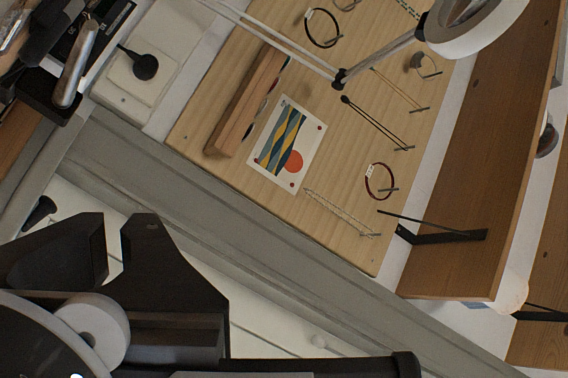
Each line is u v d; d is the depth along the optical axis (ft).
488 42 1.681
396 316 3.310
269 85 2.906
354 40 3.453
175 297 0.423
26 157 2.405
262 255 2.939
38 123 2.366
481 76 3.909
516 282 2.897
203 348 0.368
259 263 2.916
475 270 2.896
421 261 3.338
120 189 2.626
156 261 0.497
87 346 0.321
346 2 3.471
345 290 3.156
